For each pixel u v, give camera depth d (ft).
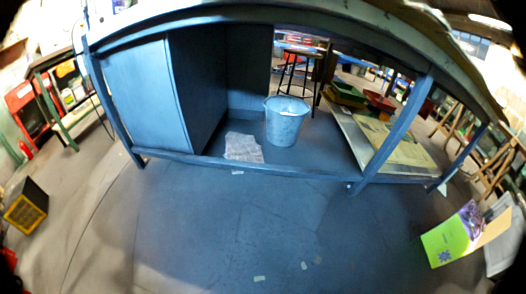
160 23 0.802
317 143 3.161
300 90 5.686
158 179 2.183
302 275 1.327
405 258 1.243
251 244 1.608
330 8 0.617
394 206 1.958
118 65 1.121
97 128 3.194
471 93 0.543
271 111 2.469
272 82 6.192
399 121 1.212
